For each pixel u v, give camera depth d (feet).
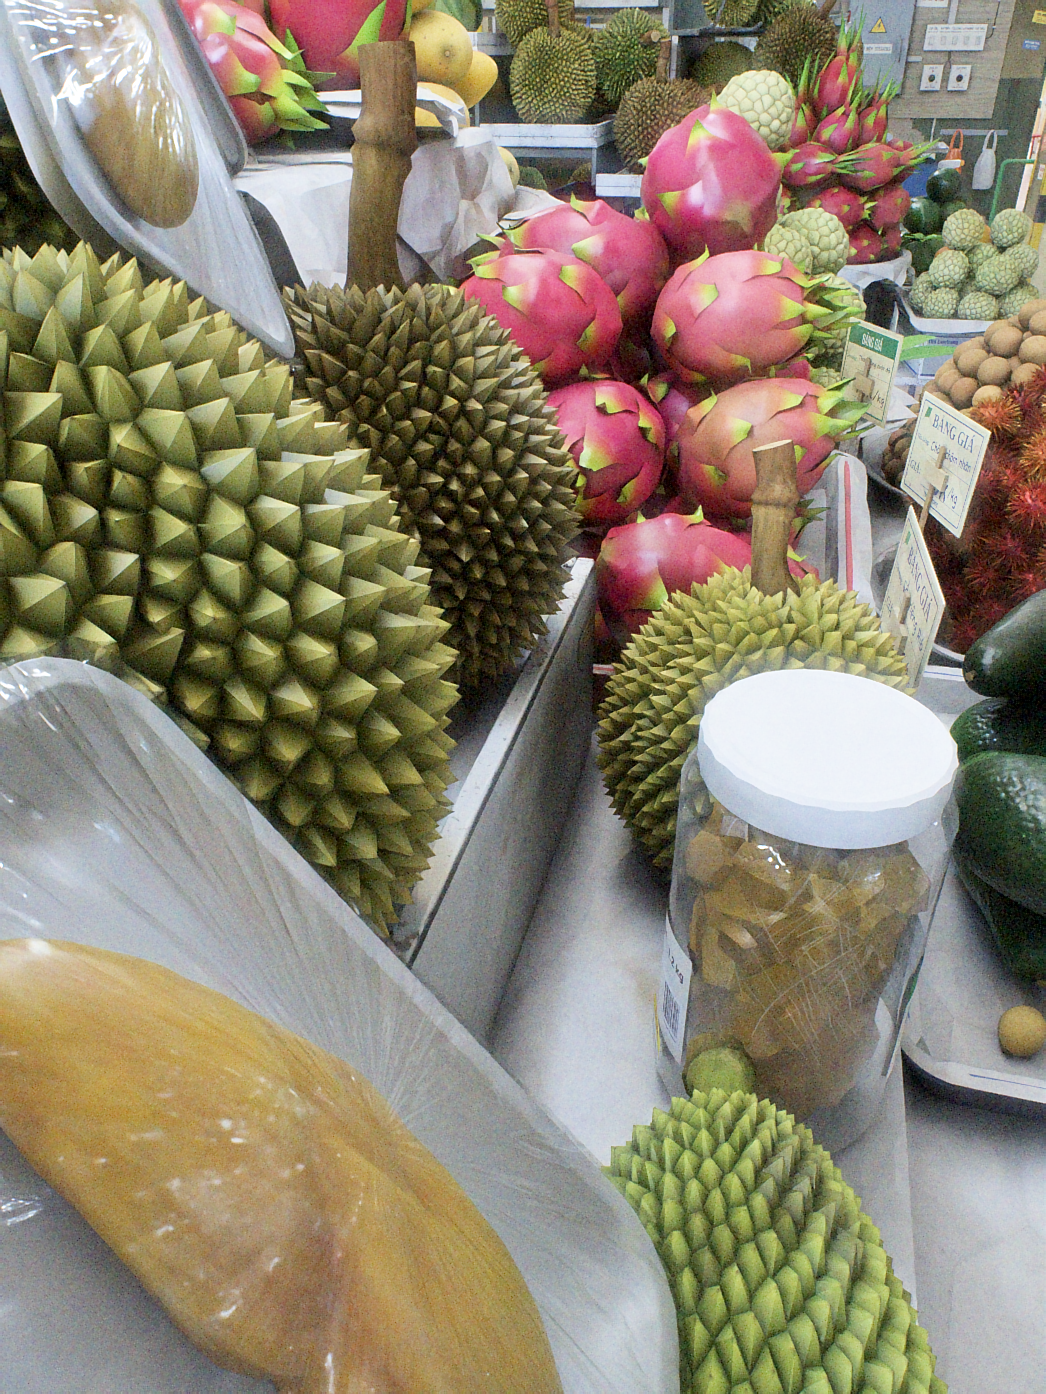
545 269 2.420
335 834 1.044
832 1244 0.999
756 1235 0.974
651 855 2.120
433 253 2.837
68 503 0.835
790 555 2.547
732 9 8.287
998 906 2.296
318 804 1.013
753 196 2.614
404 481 1.520
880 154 7.614
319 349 1.532
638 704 1.821
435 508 1.547
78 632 0.832
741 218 2.631
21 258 0.926
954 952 2.388
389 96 1.484
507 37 8.109
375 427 1.509
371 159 1.513
